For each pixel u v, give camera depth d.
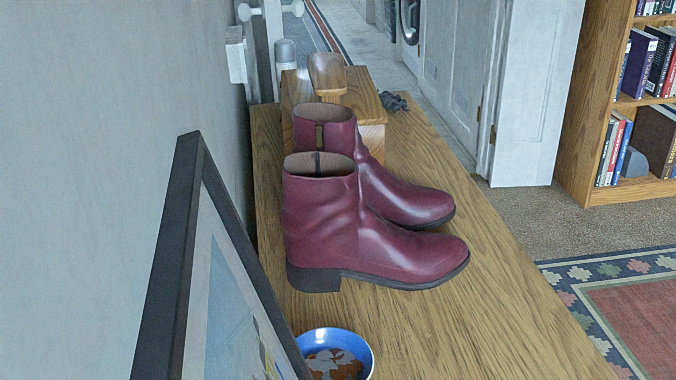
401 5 3.709
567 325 0.724
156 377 0.204
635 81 2.118
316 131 0.835
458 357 0.685
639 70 2.088
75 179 0.175
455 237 0.815
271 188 1.046
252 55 2.102
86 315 0.170
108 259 0.199
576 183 2.375
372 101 1.085
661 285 1.917
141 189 0.261
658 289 1.901
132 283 0.227
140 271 0.242
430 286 0.788
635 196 2.368
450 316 0.745
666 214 2.286
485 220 0.932
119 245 0.214
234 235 0.416
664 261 2.025
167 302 0.238
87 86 0.198
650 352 1.670
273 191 1.037
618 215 2.292
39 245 0.143
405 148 1.166
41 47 0.159
